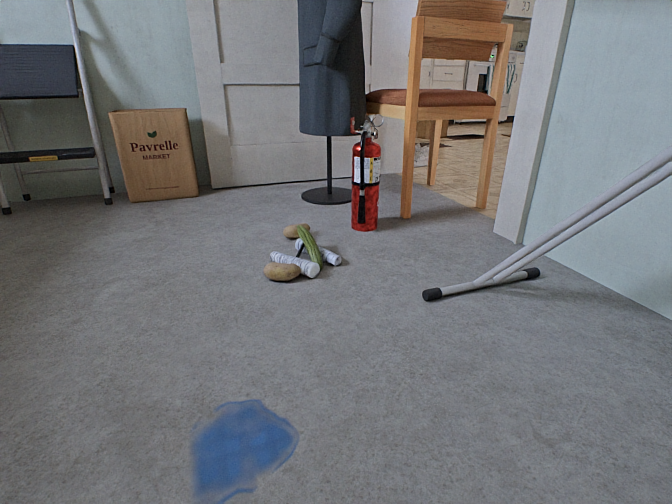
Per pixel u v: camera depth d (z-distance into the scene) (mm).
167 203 1681
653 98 837
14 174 1659
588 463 537
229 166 1867
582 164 1028
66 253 1189
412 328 838
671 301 863
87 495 489
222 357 746
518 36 5345
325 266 1116
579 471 525
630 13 853
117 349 764
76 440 566
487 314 889
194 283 1018
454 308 913
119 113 1525
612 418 610
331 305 922
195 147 1887
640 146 879
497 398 651
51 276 1047
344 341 795
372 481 514
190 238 1308
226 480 513
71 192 1770
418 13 1241
